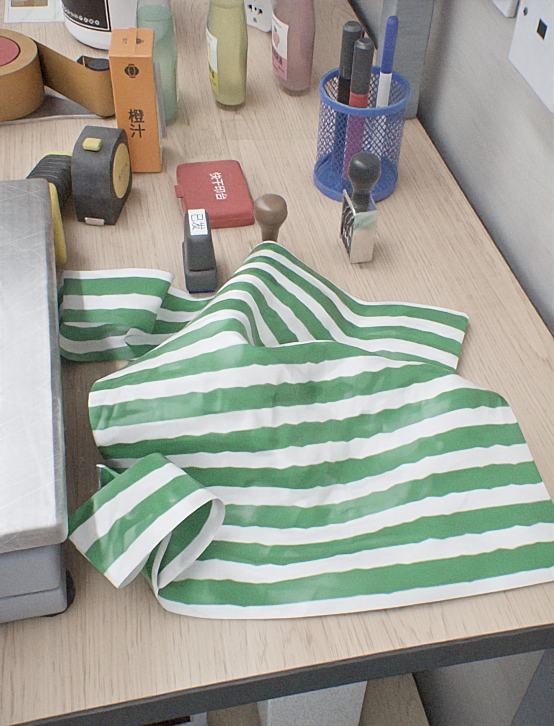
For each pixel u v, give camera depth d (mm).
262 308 644
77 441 625
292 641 522
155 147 848
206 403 559
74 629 524
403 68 911
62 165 811
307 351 607
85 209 796
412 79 921
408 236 808
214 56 923
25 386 518
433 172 884
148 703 497
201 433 562
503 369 689
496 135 823
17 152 886
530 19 669
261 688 514
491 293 754
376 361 621
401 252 791
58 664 509
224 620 531
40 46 937
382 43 913
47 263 600
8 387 517
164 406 558
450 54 906
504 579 552
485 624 534
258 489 582
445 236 809
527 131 764
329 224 818
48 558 479
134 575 520
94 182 779
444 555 554
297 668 511
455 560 554
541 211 755
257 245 719
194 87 992
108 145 779
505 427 614
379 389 617
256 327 632
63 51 1039
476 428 606
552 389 675
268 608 534
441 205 844
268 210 711
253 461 572
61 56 921
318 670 513
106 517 506
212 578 543
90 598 539
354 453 607
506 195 816
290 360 591
